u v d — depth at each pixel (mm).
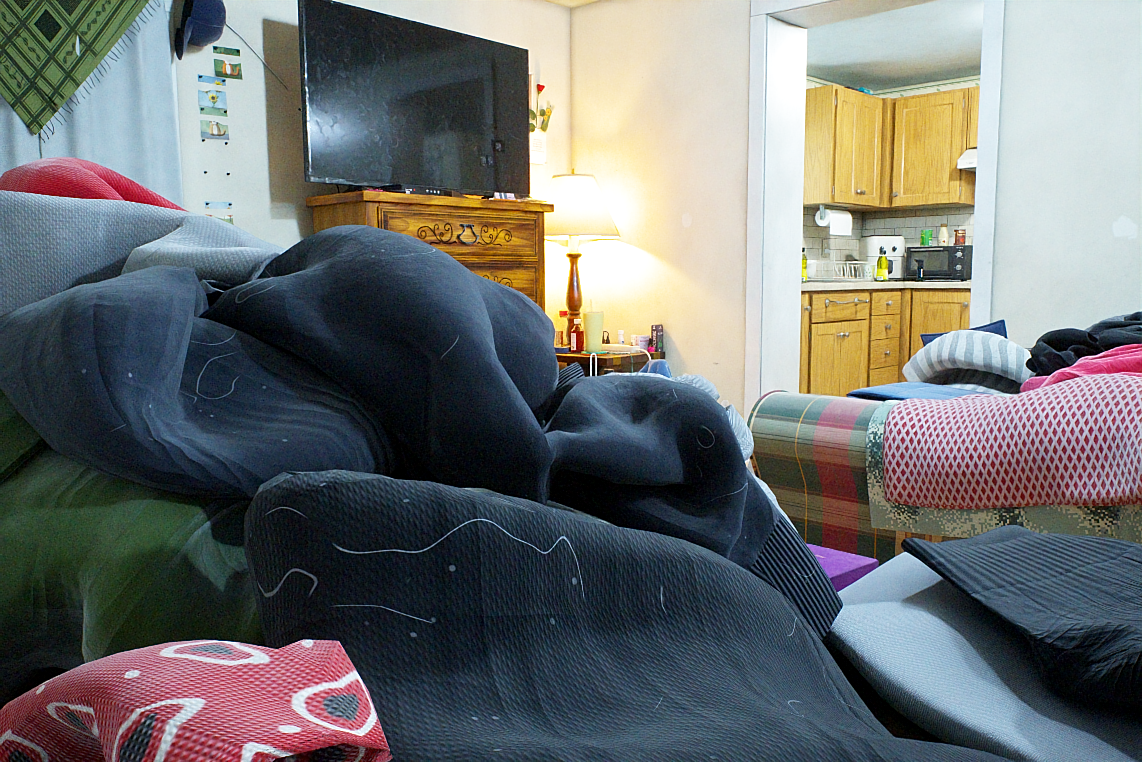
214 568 353
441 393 397
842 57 5584
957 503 1744
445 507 276
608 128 4446
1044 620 506
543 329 478
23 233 566
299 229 3602
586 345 4172
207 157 3325
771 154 3954
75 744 204
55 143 2904
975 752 271
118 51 3018
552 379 464
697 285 4203
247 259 544
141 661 198
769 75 3898
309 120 3282
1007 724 428
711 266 4146
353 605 256
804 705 295
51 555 320
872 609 518
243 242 613
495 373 393
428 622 258
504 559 276
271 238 3522
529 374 452
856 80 6248
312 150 3299
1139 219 3065
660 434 432
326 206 3474
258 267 545
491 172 3938
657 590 312
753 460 2108
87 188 657
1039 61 3214
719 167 4073
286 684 193
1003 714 443
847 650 463
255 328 416
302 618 255
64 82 2876
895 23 4833
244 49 3391
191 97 3268
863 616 499
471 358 390
